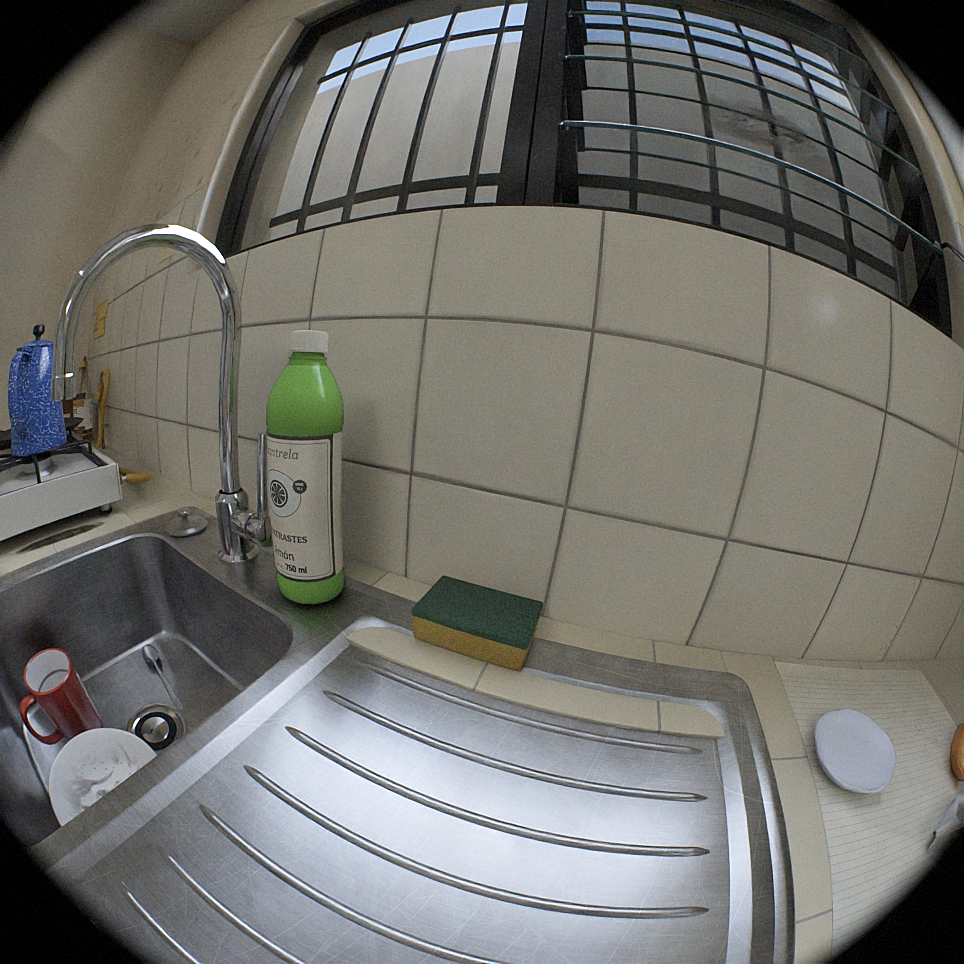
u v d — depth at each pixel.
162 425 0.550
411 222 0.321
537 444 0.334
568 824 0.150
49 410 0.285
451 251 0.316
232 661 0.352
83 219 0.485
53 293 0.503
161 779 0.106
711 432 0.282
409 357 0.354
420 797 0.162
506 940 0.075
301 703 0.216
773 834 0.103
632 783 0.177
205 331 0.455
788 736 0.185
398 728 0.213
